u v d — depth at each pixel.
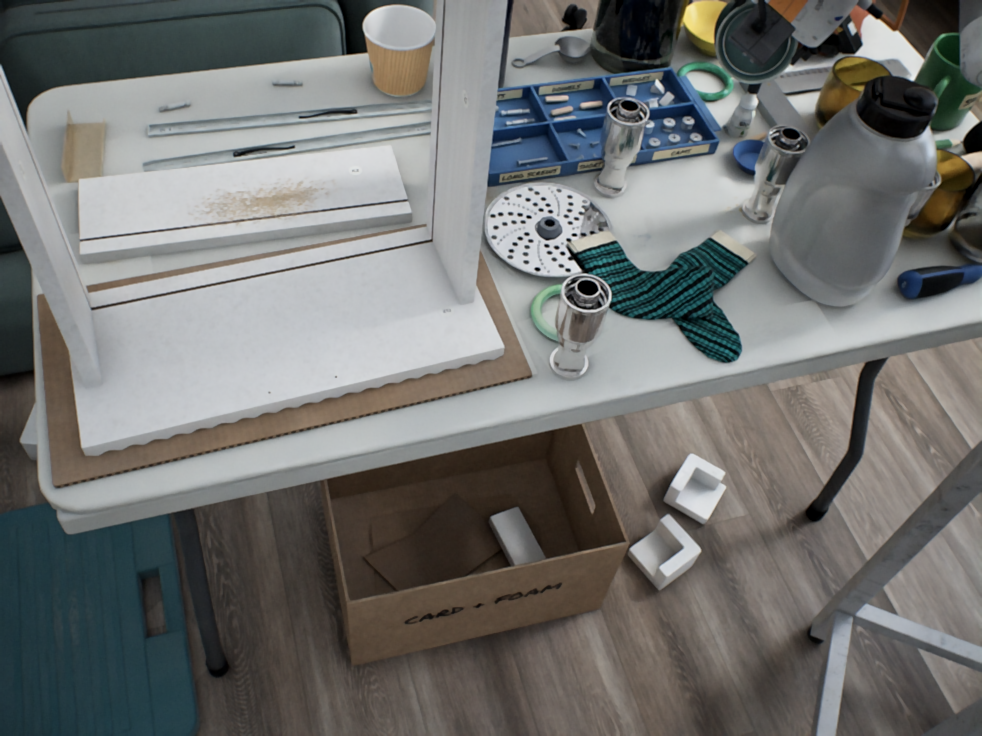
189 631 1.516
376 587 1.571
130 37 1.479
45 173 1.072
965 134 1.259
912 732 1.517
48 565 1.527
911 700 1.548
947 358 1.999
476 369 0.952
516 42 1.298
